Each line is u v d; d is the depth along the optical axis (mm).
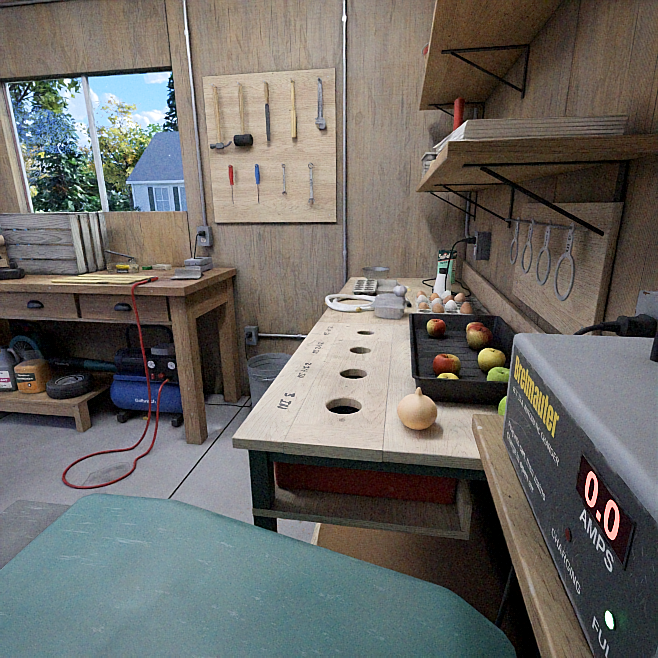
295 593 538
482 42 1235
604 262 711
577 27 903
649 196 616
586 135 639
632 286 653
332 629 505
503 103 1573
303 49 2214
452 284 2197
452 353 1168
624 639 207
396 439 747
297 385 977
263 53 2252
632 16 681
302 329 2662
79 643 431
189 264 2423
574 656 253
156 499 648
